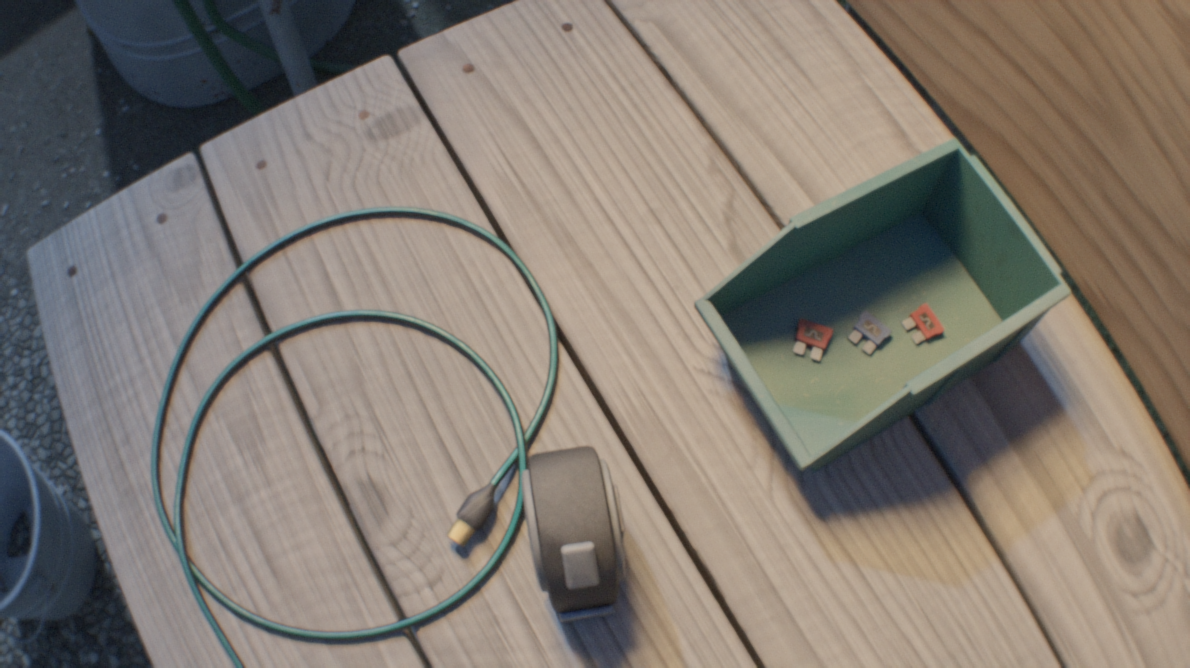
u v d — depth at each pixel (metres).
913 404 0.476
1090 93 0.441
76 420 0.503
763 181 0.560
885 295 0.527
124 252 0.545
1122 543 0.474
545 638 0.461
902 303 0.526
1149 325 0.479
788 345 0.516
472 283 0.534
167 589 0.467
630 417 0.505
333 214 0.552
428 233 0.546
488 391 0.510
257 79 1.602
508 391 0.510
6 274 1.483
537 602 0.468
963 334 0.518
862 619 0.464
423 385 0.511
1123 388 0.510
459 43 0.601
